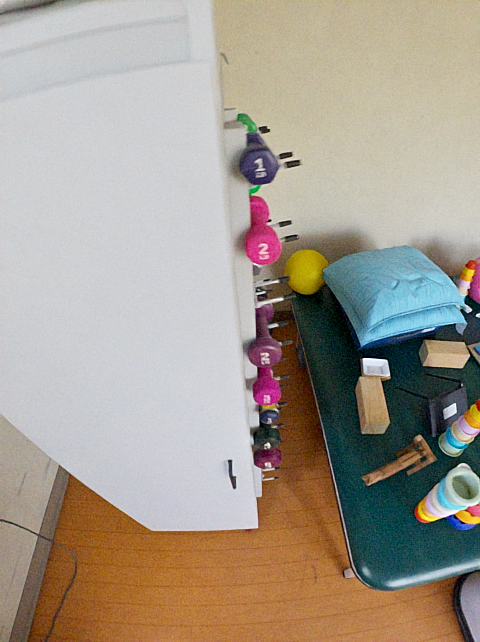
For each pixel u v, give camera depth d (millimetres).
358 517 835
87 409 454
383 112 1349
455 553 709
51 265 279
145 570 1106
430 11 1029
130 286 303
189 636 916
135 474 648
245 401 499
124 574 1090
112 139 209
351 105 1330
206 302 323
